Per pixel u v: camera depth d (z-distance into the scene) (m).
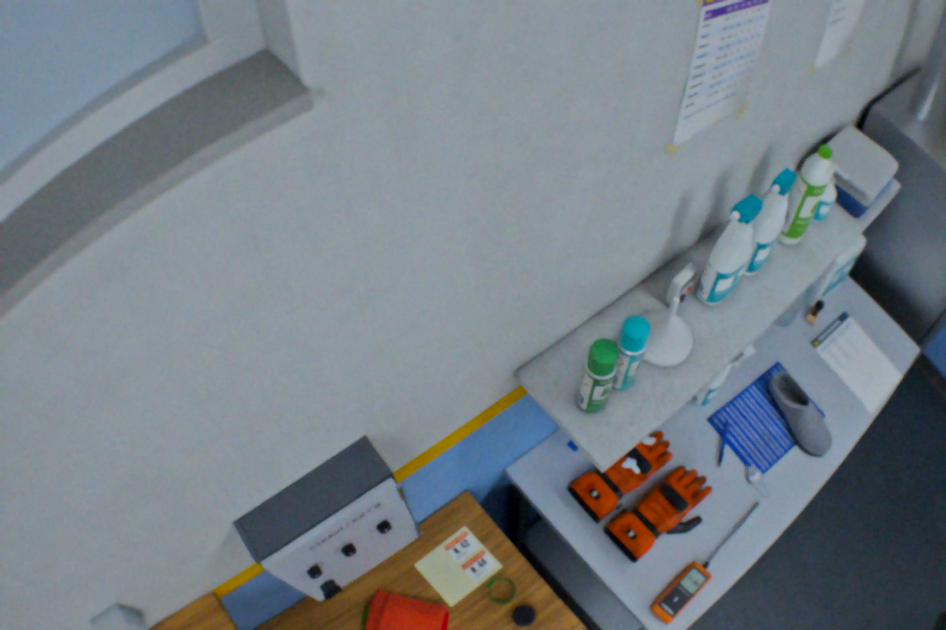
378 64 0.509
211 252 0.530
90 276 0.443
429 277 0.788
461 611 1.304
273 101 0.458
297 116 0.470
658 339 1.138
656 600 1.331
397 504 0.991
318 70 0.473
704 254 1.306
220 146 0.439
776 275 1.278
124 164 0.429
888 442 2.448
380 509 0.961
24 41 0.334
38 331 0.429
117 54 0.427
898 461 2.392
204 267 0.535
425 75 0.553
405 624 1.254
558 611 1.302
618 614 1.936
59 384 0.482
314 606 1.299
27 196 0.419
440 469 1.269
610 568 1.393
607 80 0.731
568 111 0.729
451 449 1.231
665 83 0.815
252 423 0.748
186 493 0.746
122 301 0.487
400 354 0.869
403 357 0.879
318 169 0.552
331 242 0.631
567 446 1.567
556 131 0.743
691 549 1.410
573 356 1.174
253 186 0.514
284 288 0.630
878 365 1.669
